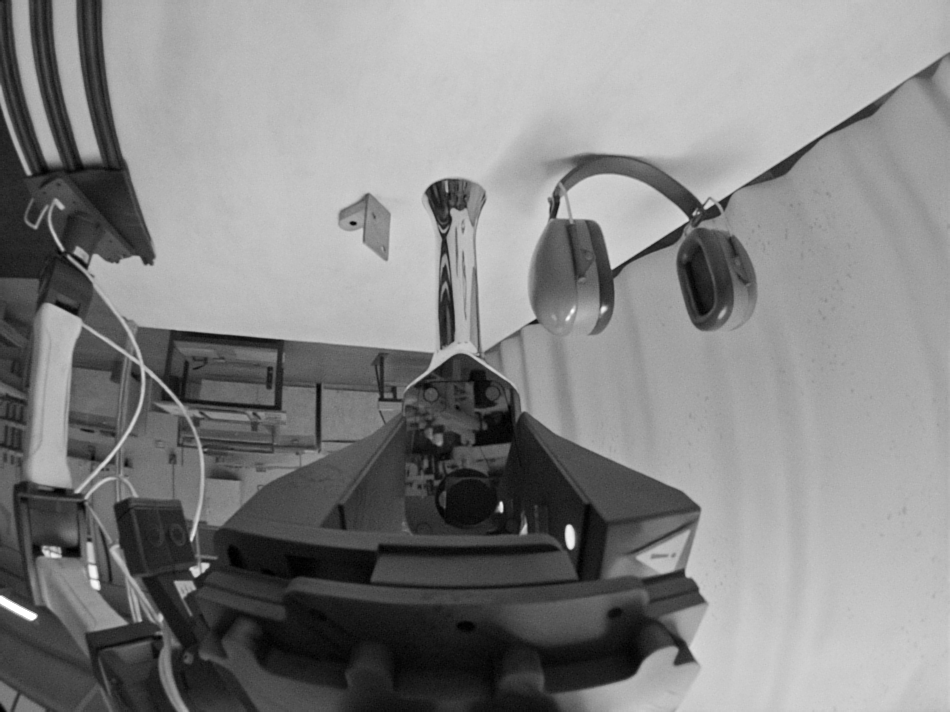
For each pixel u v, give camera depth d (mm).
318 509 63
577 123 350
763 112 293
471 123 348
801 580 302
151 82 199
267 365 3513
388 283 663
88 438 3438
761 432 416
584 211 502
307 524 57
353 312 763
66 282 248
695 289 383
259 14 185
